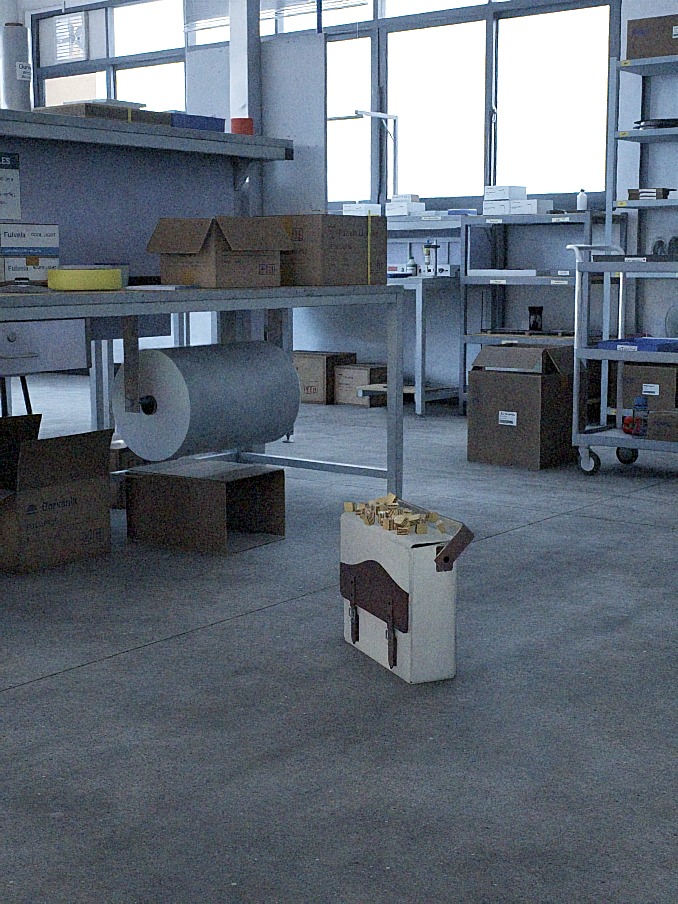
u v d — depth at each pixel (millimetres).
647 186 7033
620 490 5015
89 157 4184
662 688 2704
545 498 4852
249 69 4766
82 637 3079
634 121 7058
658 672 2808
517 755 2341
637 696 2655
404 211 7763
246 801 2145
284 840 2001
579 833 2022
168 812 2103
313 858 1940
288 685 2729
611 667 2843
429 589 2716
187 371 3811
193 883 1863
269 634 3100
